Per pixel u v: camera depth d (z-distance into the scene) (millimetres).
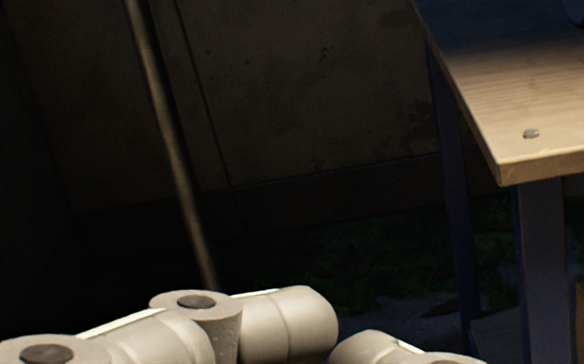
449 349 1629
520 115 631
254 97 2080
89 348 107
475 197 2187
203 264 1419
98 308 2062
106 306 2047
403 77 2049
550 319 641
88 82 2070
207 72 2053
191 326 123
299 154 2146
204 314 127
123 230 2251
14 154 1906
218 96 2080
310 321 140
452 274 1871
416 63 2033
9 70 1952
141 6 1228
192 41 2019
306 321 139
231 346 129
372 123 2104
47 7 1986
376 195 2189
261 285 2007
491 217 2074
